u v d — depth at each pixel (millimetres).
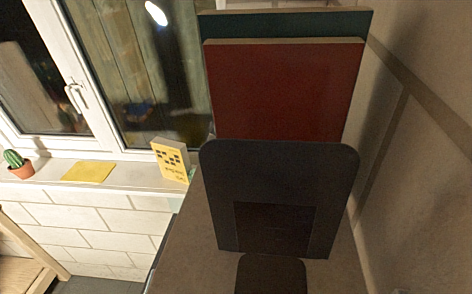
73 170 1218
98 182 1145
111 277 1846
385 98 257
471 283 138
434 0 181
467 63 147
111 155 1250
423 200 185
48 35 902
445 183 162
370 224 283
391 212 234
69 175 1191
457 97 154
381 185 258
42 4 824
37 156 1322
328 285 254
